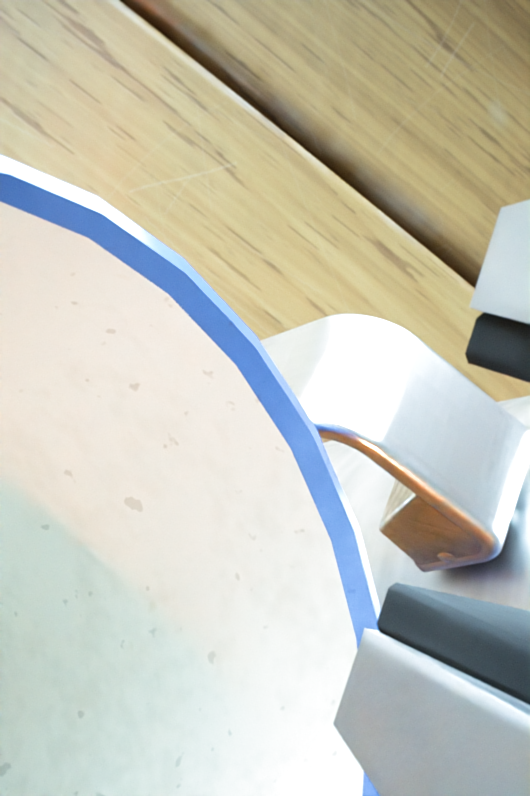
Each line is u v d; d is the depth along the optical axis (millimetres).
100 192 302
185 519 184
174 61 317
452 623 71
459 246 358
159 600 189
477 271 362
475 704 68
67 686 199
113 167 305
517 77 378
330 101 341
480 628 70
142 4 318
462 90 366
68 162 299
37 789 200
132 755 192
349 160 343
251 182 324
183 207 313
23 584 199
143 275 166
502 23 378
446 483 217
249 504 179
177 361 173
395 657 73
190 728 188
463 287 356
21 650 202
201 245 315
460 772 68
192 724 188
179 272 167
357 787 174
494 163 368
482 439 222
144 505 186
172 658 189
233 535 182
